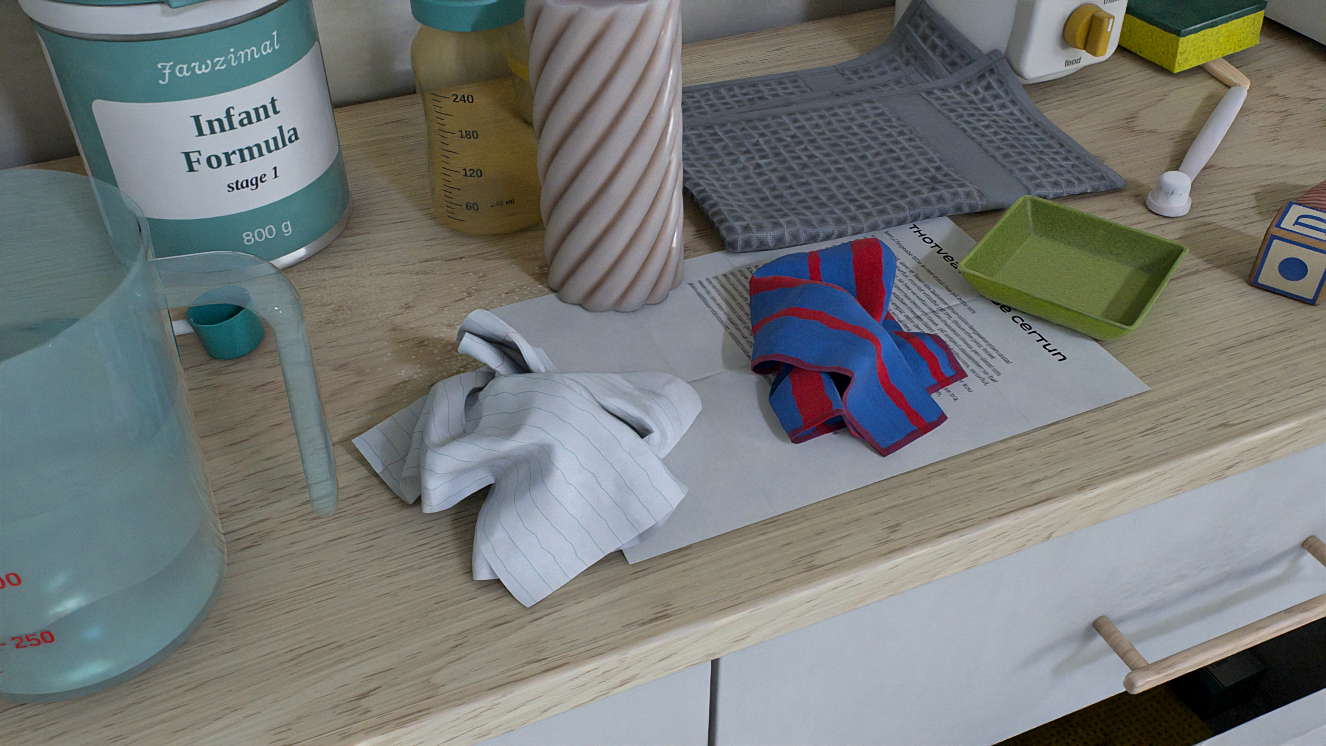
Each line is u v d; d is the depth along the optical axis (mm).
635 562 447
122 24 502
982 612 507
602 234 544
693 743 478
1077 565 515
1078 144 687
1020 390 523
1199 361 540
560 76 500
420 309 575
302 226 598
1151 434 502
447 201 613
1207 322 562
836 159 668
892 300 576
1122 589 545
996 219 635
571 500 432
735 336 555
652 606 432
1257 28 767
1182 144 697
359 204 652
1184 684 884
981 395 521
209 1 508
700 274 595
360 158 692
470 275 598
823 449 494
